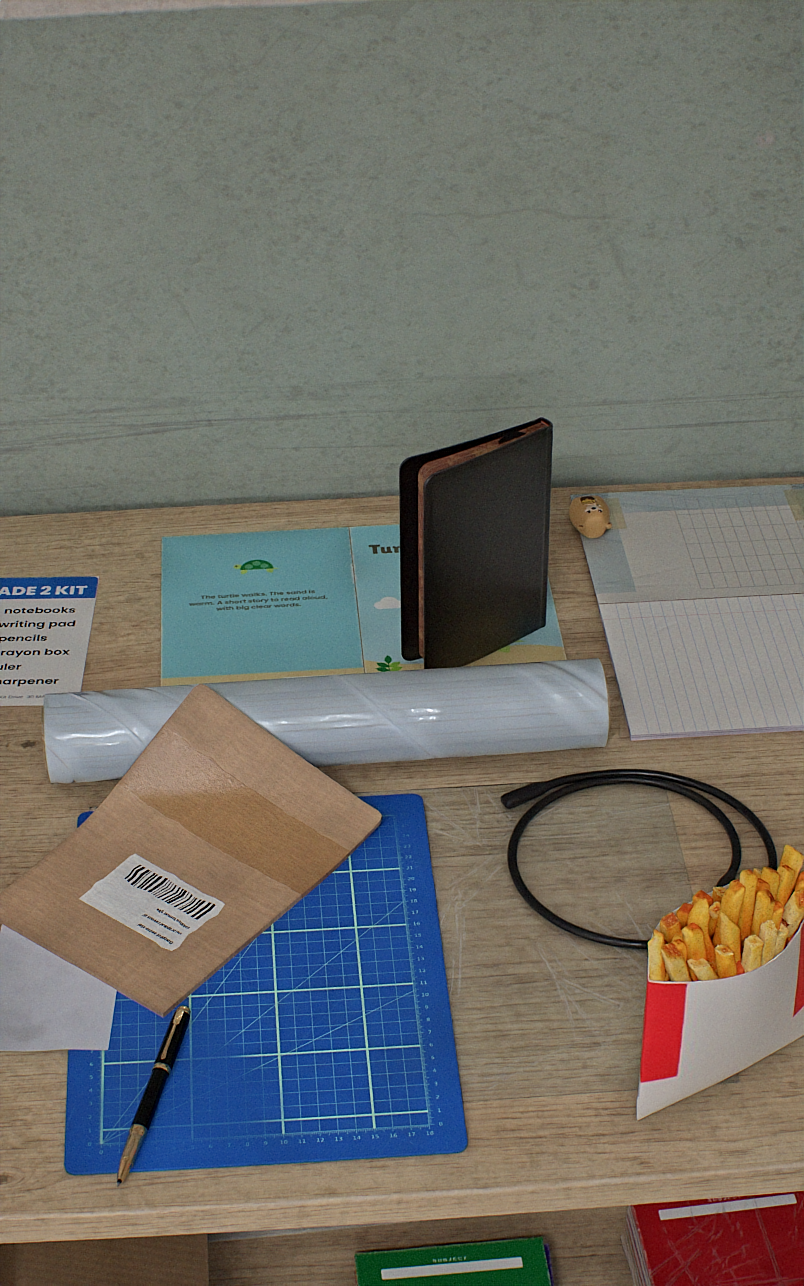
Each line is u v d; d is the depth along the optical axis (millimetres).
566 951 1362
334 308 1668
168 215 1611
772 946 1209
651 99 1581
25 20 1509
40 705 1553
